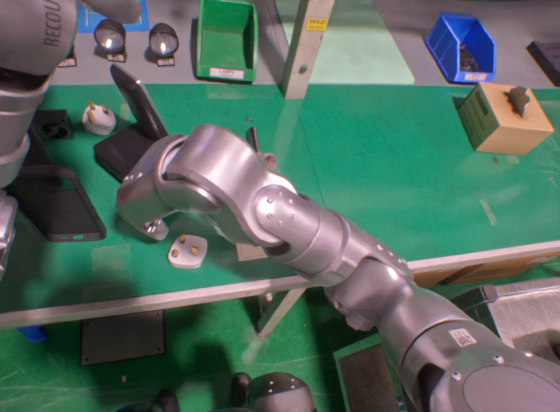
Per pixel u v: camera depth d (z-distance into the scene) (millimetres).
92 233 472
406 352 228
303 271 292
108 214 492
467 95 768
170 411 1036
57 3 148
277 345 1215
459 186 632
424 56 812
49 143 530
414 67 784
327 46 757
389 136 662
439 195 613
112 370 1092
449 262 551
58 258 451
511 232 602
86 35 657
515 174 674
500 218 613
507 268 1360
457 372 172
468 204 615
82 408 1030
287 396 507
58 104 568
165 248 482
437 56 804
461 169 653
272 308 933
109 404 1047
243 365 1166
